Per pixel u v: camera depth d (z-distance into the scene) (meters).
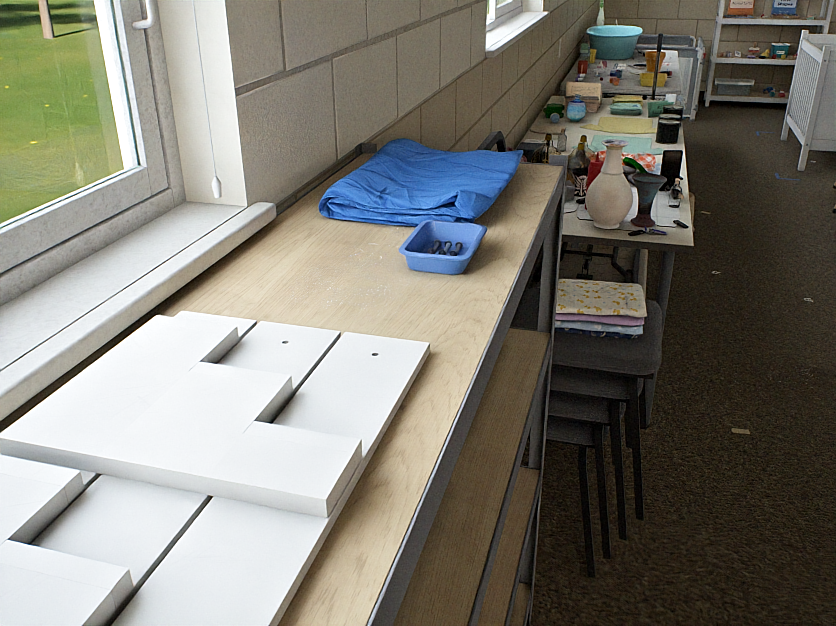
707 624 2.012
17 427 0.663
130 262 0.986
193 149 1.171
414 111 2.003
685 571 2.180
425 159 1.454
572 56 5.942
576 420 2.012
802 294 3.832
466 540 1.095
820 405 2.935
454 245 1.112
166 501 0.601
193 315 0.896
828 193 5.299
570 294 2.024
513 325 2.053
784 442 2.725
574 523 2.362
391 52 1.771
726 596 2.097
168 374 0.741
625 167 3.000
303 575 0.542
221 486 0.600
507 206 1.281
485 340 0.860
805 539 2.290
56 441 0.644
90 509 0.594
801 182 5.536
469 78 2.577
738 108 7.867
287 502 0.587
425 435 0.698
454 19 2.295
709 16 7.885
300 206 1.291
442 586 1.018
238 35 1.103
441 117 2.277
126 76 1.058
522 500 1.725
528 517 1.674
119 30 1.031
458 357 0.826
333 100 1.475
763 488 2.501
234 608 0.505
